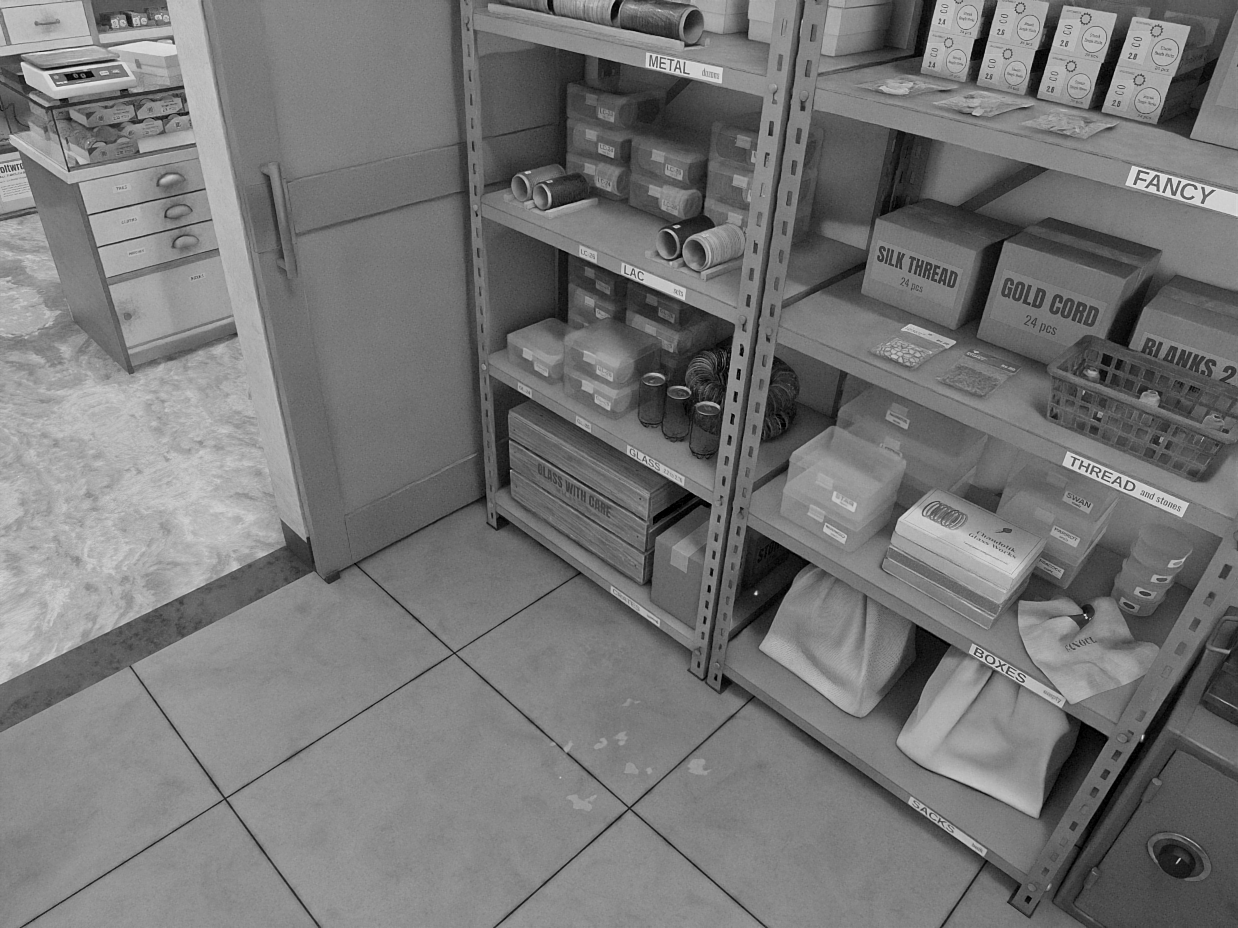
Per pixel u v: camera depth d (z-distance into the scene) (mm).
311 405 2079
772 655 2058
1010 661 1478
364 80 1831
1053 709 1638
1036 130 1155
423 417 2372
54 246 3282
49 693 2007
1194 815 1400
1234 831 1360
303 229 1867
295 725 1972
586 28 1611
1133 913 1563
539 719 2017
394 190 1988
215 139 1751
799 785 1899
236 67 1622
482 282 2125
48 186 3013
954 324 1549
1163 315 1301
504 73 2077
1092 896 1615
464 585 2369
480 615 2280
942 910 1676
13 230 4319
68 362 3259
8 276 3869
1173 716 1390
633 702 2068
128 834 1732
